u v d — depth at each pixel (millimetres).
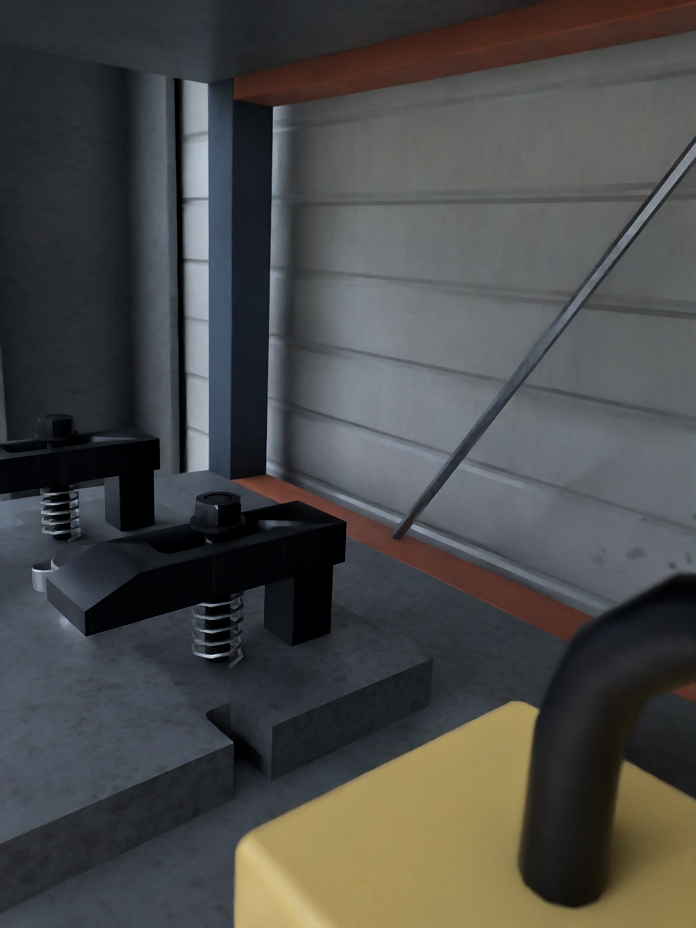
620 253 419
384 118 602
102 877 267
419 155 580
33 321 873
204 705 322
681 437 452
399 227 605
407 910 141
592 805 138
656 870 154
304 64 558
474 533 587
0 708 315
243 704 325
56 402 909
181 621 392
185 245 863
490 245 540
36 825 254
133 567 305
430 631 448
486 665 414
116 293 924
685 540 459
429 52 468
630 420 476
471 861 153
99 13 465
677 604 118
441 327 585
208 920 252
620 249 418
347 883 146
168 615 397
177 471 921
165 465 925
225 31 488
